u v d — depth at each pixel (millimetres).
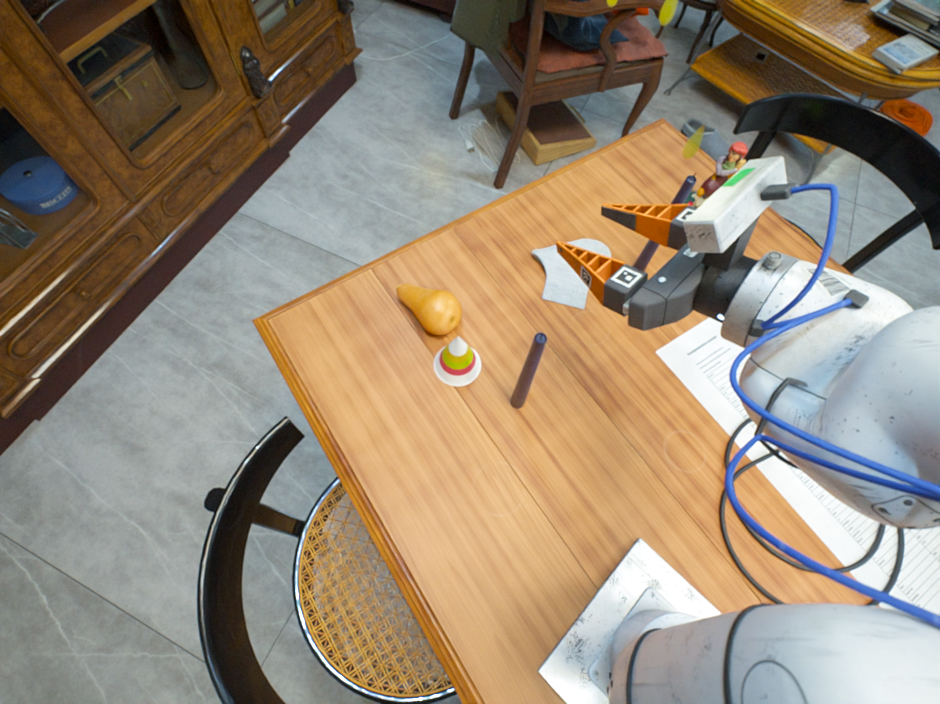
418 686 792
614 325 766
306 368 712
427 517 625
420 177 1916
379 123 2046
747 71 2072
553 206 874
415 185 1896
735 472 668
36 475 1349
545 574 600
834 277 330
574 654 556
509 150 1761
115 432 1412
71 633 1185
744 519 232
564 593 592
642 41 1631
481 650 561
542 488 647
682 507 644
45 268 1249
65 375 1432
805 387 332
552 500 641
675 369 735
